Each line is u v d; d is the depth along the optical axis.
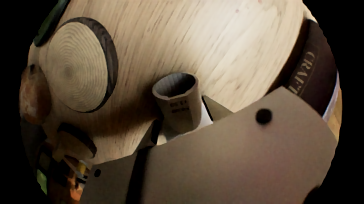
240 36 0.081
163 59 0.092
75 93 0.083
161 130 0.145
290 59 0.091
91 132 0.141
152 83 0.105
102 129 0.138
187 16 0.071
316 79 0.058
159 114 0.128
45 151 1.576
